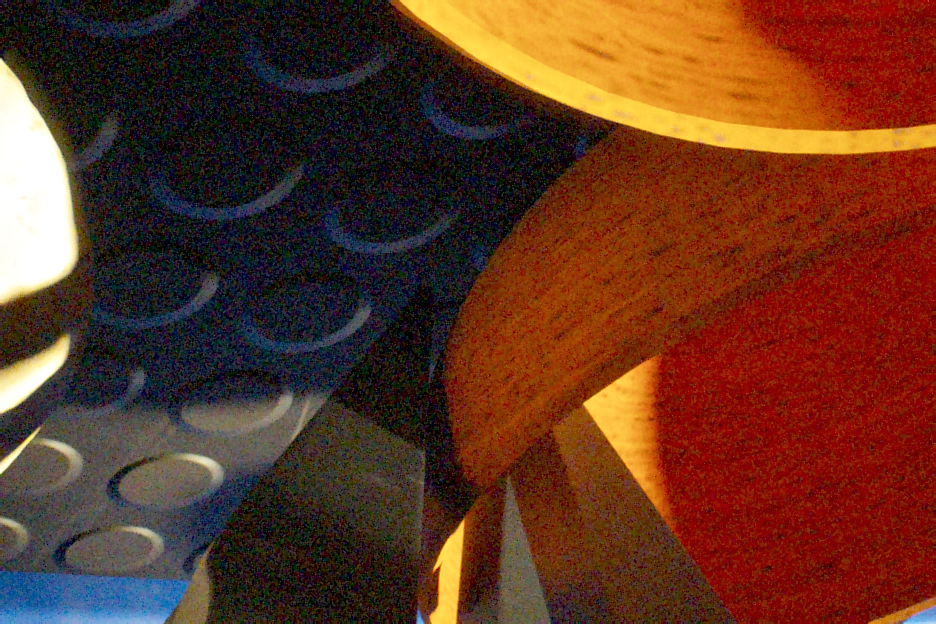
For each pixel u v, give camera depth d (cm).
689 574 13.7
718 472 21.6
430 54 16.2
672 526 21.2
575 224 13.6
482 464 13.2
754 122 10.1
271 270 18.5
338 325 20.0
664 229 12.6
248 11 14.8
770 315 21.2
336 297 19.4
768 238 12.0
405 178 17.8
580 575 13.3
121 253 17.3
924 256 20.7
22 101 11.3
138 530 23.1
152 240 17.3
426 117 17.0
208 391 20.4
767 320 21.3
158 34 14.7
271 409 21.3
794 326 21.4
